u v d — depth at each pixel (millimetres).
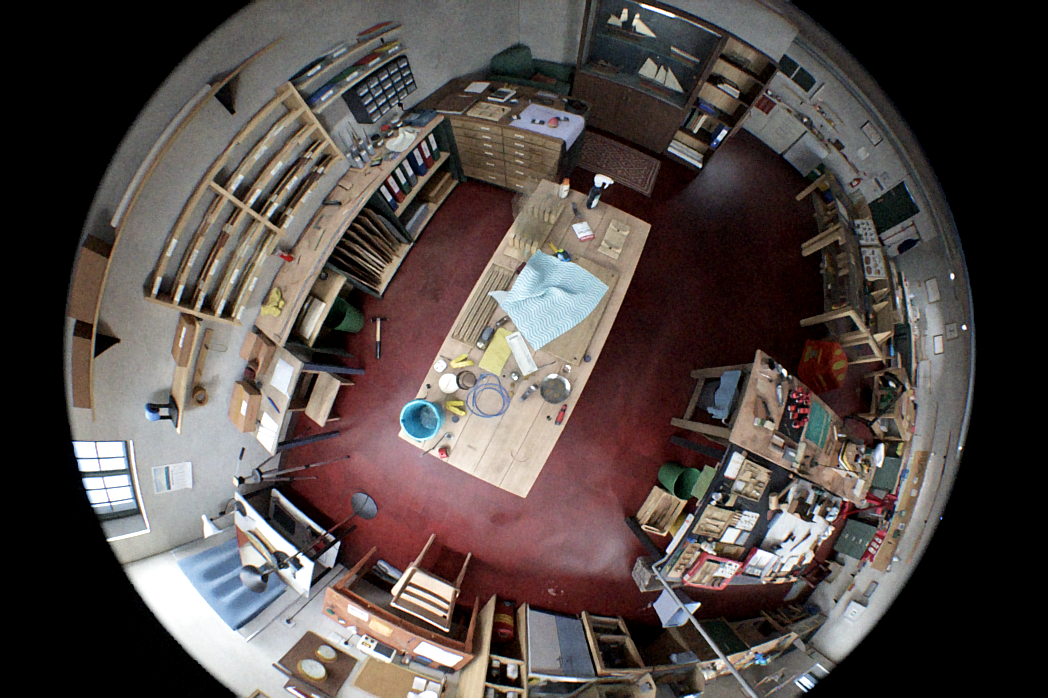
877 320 1183
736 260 2083
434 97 1400
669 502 1825
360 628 1009
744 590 1633
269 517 1534
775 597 1546
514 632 1441
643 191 2153
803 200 2240
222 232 714
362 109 969
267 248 997
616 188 2165
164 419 550
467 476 1884
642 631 1631
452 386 1120
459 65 1364
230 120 387
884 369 1741
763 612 1467
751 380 1184
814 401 1149
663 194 2163
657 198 2156
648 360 1976
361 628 1010
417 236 2052
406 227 1929
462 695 702
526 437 1122
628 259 1214
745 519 1094
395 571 1725
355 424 1930
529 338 1146
